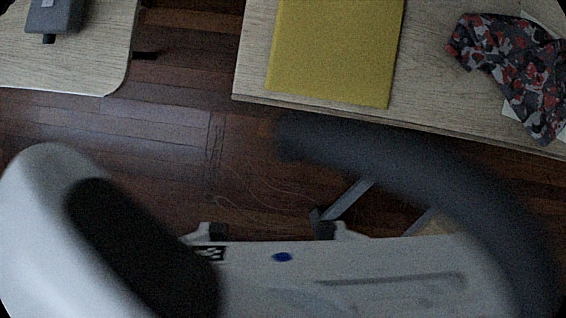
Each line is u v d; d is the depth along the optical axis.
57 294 0.051
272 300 0.075
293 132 0.061
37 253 0.052
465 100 0.536
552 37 0.494
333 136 0.054
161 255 0.067
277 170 1.335
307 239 1.388
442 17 0.511
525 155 1.344
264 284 0.118
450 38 0.509
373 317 0.121
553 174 1.364
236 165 1.328
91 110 1.278
